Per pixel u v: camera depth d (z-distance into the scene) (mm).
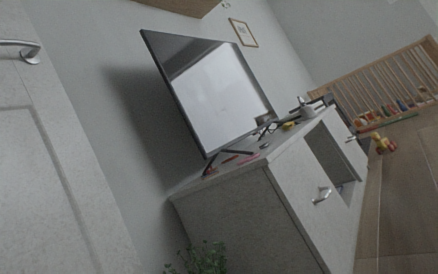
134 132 1205
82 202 768
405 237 1133
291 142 1123
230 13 2977
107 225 790
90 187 803
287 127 1520
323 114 1704
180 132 1440
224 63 1634
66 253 700
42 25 1120
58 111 841
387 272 993
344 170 1654
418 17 3766
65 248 703
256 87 1832
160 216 1103
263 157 918
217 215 1038
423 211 1259
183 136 1443
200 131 1132
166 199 1164
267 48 3411
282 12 4492
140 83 1387
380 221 1302
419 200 1356
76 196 764
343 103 4243
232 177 974
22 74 817
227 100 1442
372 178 1823
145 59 1511
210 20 2477
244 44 2784
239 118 1446
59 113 840
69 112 866
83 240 739
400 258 1034
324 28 4240
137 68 1425
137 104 1300
